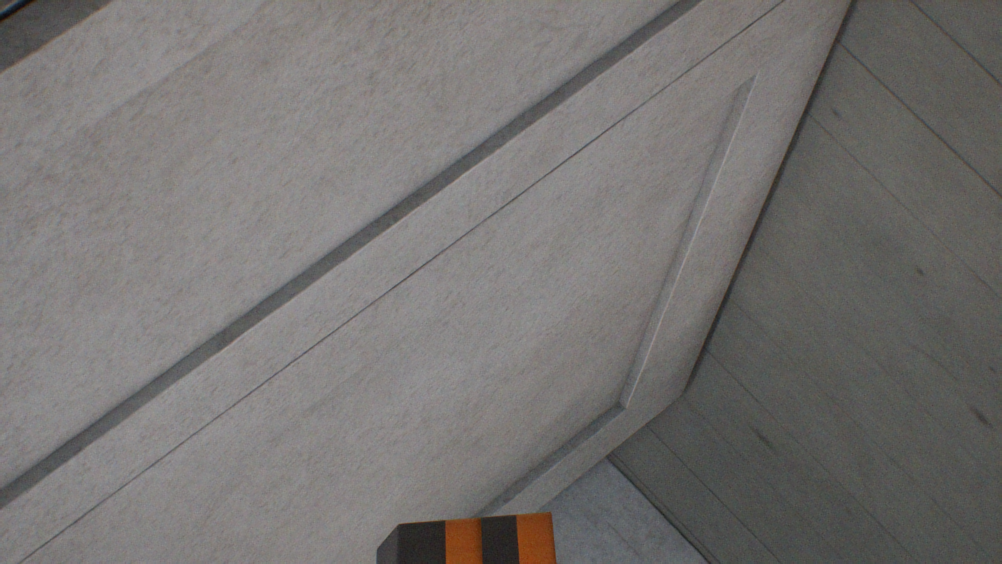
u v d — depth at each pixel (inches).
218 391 54.88
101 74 41.08
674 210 69.87
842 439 79.63
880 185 70.58
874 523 81.08
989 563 77.43
